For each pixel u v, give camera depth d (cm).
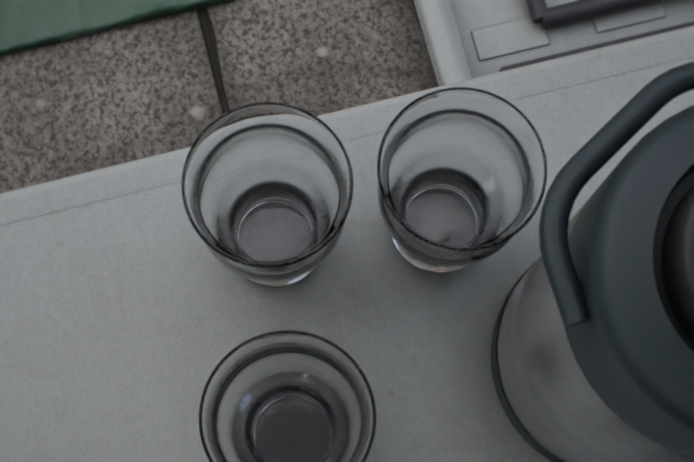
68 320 84.1
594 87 87.8
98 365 83.6
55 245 85.0
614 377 54.9
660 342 51.9
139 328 84.1
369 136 86.8
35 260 84.8
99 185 85.8
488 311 84.8
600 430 64.2
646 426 56.9
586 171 55.8
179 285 84.7
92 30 164.9
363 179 86.3
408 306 84.7
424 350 84.2
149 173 86.1
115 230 85.3
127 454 82.6
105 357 83.7
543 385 68.7
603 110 87.5
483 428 83.3
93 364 83.6
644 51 88.4
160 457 82.6
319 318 84.5
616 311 52.5
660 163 53.4
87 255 84.9
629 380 53.2
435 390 83.7
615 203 53.4
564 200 55.5
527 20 164.9
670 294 52.6
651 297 52.1
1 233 85.1
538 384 69.8
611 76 88.0
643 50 88.4
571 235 59.9
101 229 85.3
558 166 86.7
